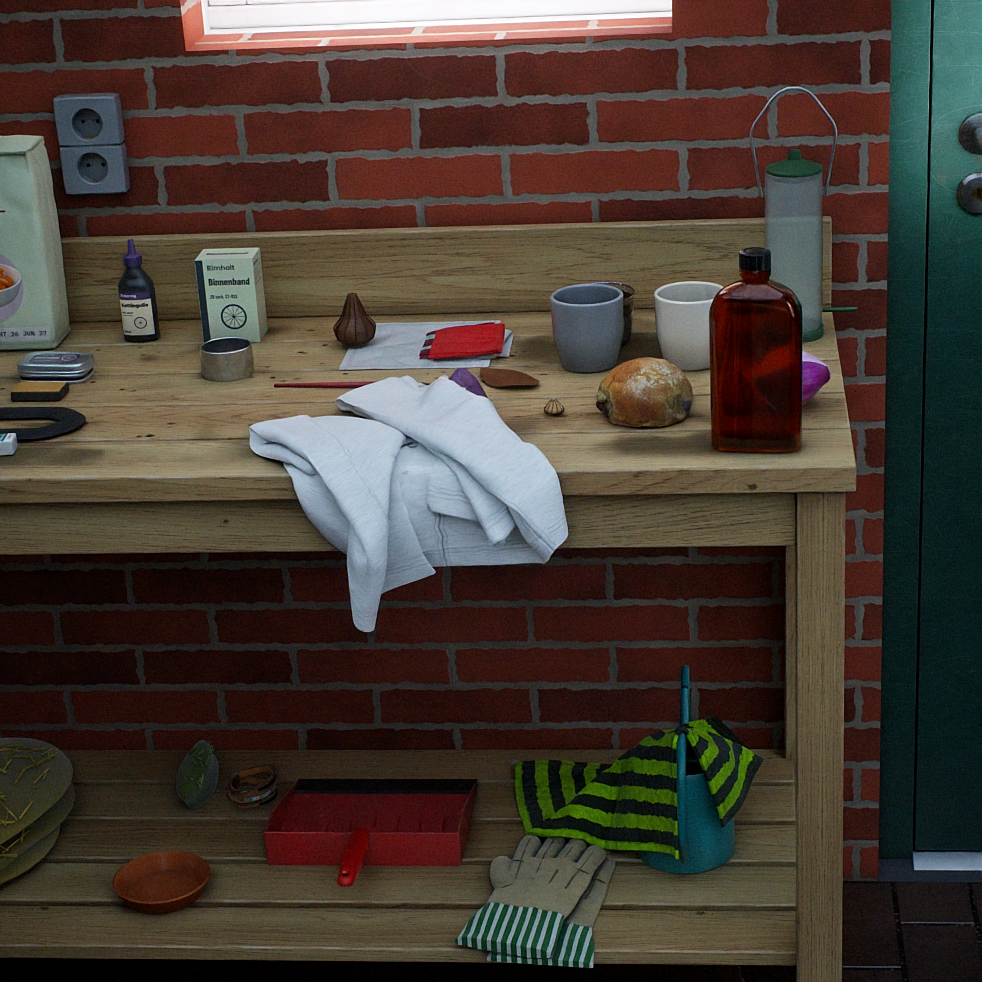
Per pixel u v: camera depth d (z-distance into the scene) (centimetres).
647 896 262.7
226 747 308.3
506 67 266.8
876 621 290.8
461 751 298.4
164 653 303.3
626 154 269.6
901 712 302.2
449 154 271.8
